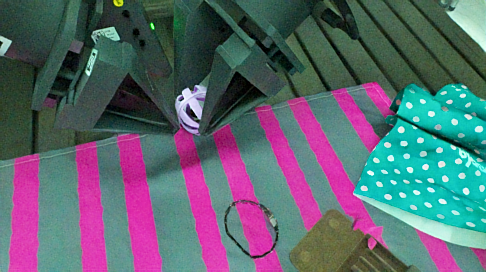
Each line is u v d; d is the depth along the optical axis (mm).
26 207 406
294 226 412
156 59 322
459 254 405
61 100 236
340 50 598
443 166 458
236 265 383
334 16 260
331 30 627
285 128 494
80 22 212
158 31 598
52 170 435
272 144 477
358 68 575
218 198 426
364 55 594
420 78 578
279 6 255
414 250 404
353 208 429
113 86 217
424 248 406
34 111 497
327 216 419
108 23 285
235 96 301
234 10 251
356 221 407
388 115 481
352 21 237
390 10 672
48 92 221
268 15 257
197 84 339
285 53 257
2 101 493
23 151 449
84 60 548
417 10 677
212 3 263
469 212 400
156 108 270
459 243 397
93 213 407
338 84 551
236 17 248
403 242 409
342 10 230
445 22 661
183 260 382
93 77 209
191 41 296
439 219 392
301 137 487
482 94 557
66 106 222
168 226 403
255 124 495
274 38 238
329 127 500
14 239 385
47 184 424
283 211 422
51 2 213
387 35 632
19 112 484
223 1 258
